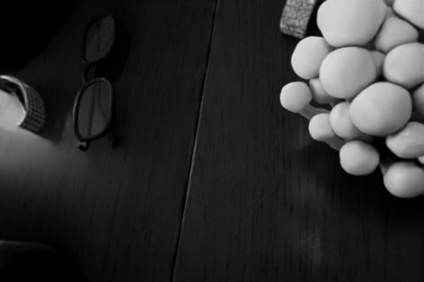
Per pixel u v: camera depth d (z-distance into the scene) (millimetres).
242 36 224
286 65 202
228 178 188
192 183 195
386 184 113
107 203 212
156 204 199
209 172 194
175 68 235
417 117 116
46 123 265
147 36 260
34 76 297
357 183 161
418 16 99
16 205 243
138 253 191
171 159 207
